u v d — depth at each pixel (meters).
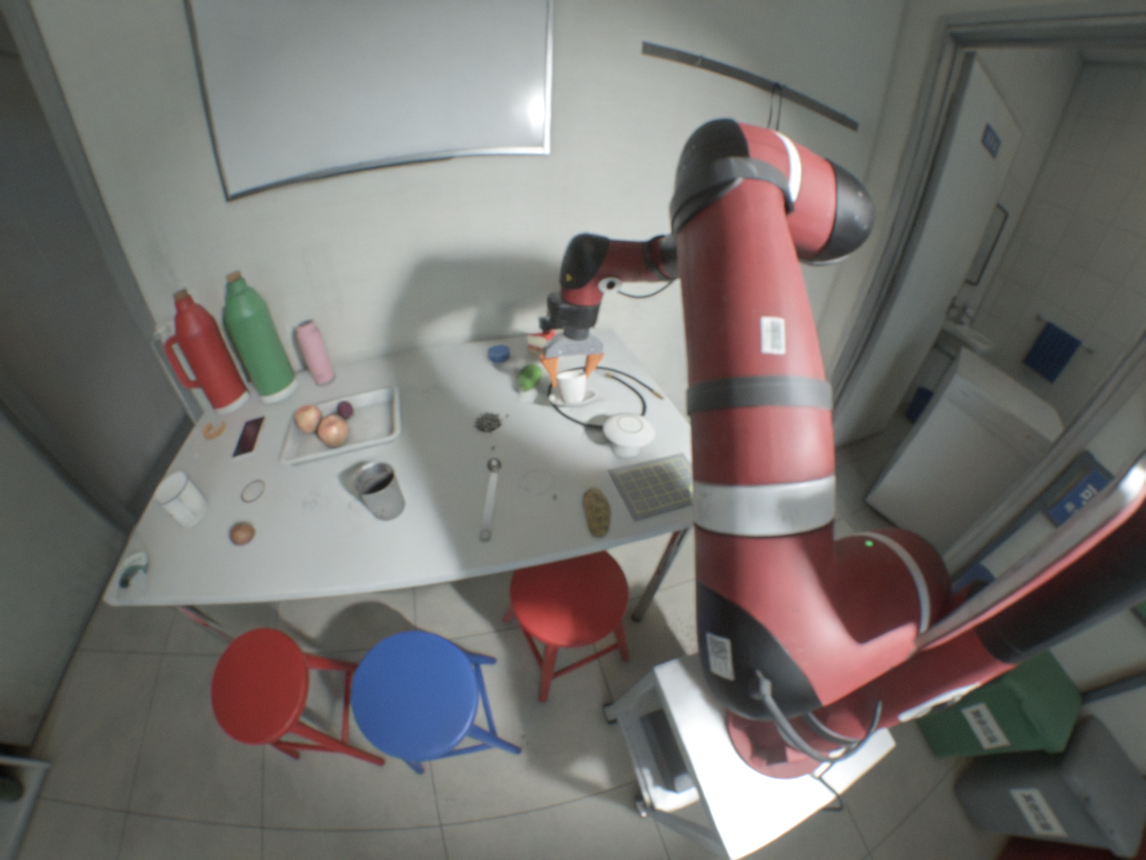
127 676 0.685
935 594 0.205
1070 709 0.360
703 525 0.237
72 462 0.842
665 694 0.467
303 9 0.387
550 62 0.642
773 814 0.313
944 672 0.179
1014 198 1.207
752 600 0.203
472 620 1.170
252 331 0.718
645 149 0.867
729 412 0.214
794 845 0.583
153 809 0.423
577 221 0.977
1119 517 0.056
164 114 0.398
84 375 1.004
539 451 0.770
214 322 0.701
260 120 0.519
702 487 0.237
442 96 0.643
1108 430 0.416
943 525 1.193
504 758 0.832
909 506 1.338
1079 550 0.072
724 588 0.217
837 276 1.334
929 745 0.703
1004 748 0.452
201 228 0.621
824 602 0.193
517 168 0.831
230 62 0.397
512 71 0.642
